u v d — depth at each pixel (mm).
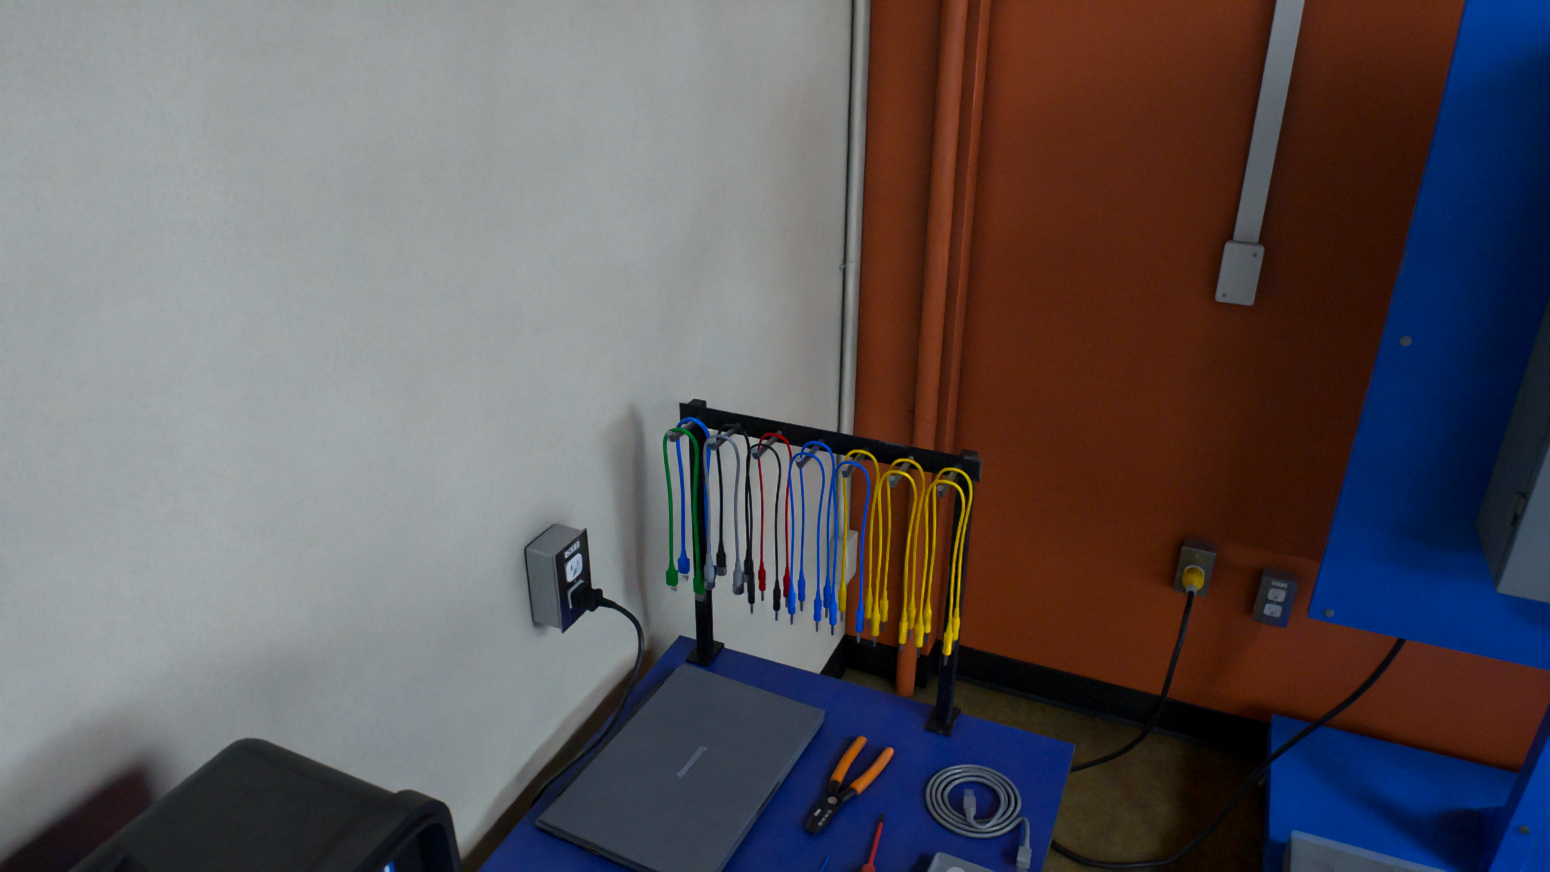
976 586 2547
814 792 1319
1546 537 1371
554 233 1210
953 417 2359
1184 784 2337
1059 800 1305
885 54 2054
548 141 1167
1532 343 1464
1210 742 2444
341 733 1029
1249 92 1885
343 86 886
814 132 1882
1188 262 2048
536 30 1111
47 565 719
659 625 1660
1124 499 2301
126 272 736
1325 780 2086
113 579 769
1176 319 2101
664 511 1603
